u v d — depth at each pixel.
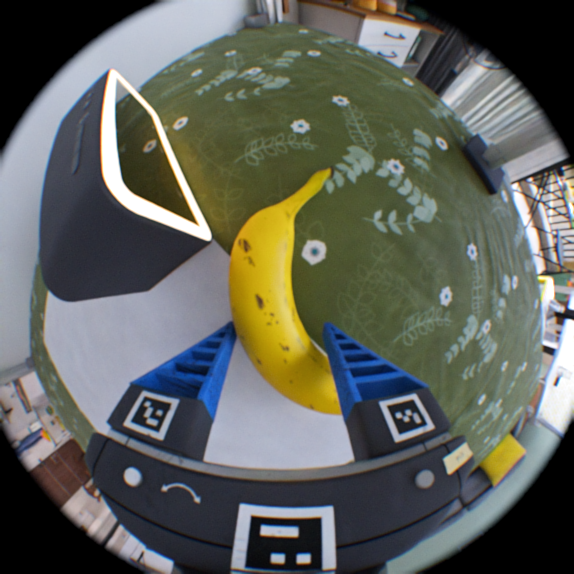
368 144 0.113
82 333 0.143
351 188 0.117
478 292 0.117
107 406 0.152
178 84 0.111
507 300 0.114
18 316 0.123
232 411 0.136
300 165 0.118
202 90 0.113
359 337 0.126
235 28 0.088
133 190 0.050
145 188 0.060
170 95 0.114
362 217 0.119
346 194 0.118
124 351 0.139
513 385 0.120
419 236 0.117
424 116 0.103
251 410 0.135
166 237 0.071
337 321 0.126
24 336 0.152
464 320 0.120
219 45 0.101
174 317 0.132
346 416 0.066
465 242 0.114
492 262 0.113
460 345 0.122
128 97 0.058
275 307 0.096
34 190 0.077
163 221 0.064
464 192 0.109
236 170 0.120
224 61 0.106
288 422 0.135
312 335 0.127
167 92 0.113
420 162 0.111
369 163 0.114
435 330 0.122
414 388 0.065
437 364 0.124
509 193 0.101
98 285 0.060
